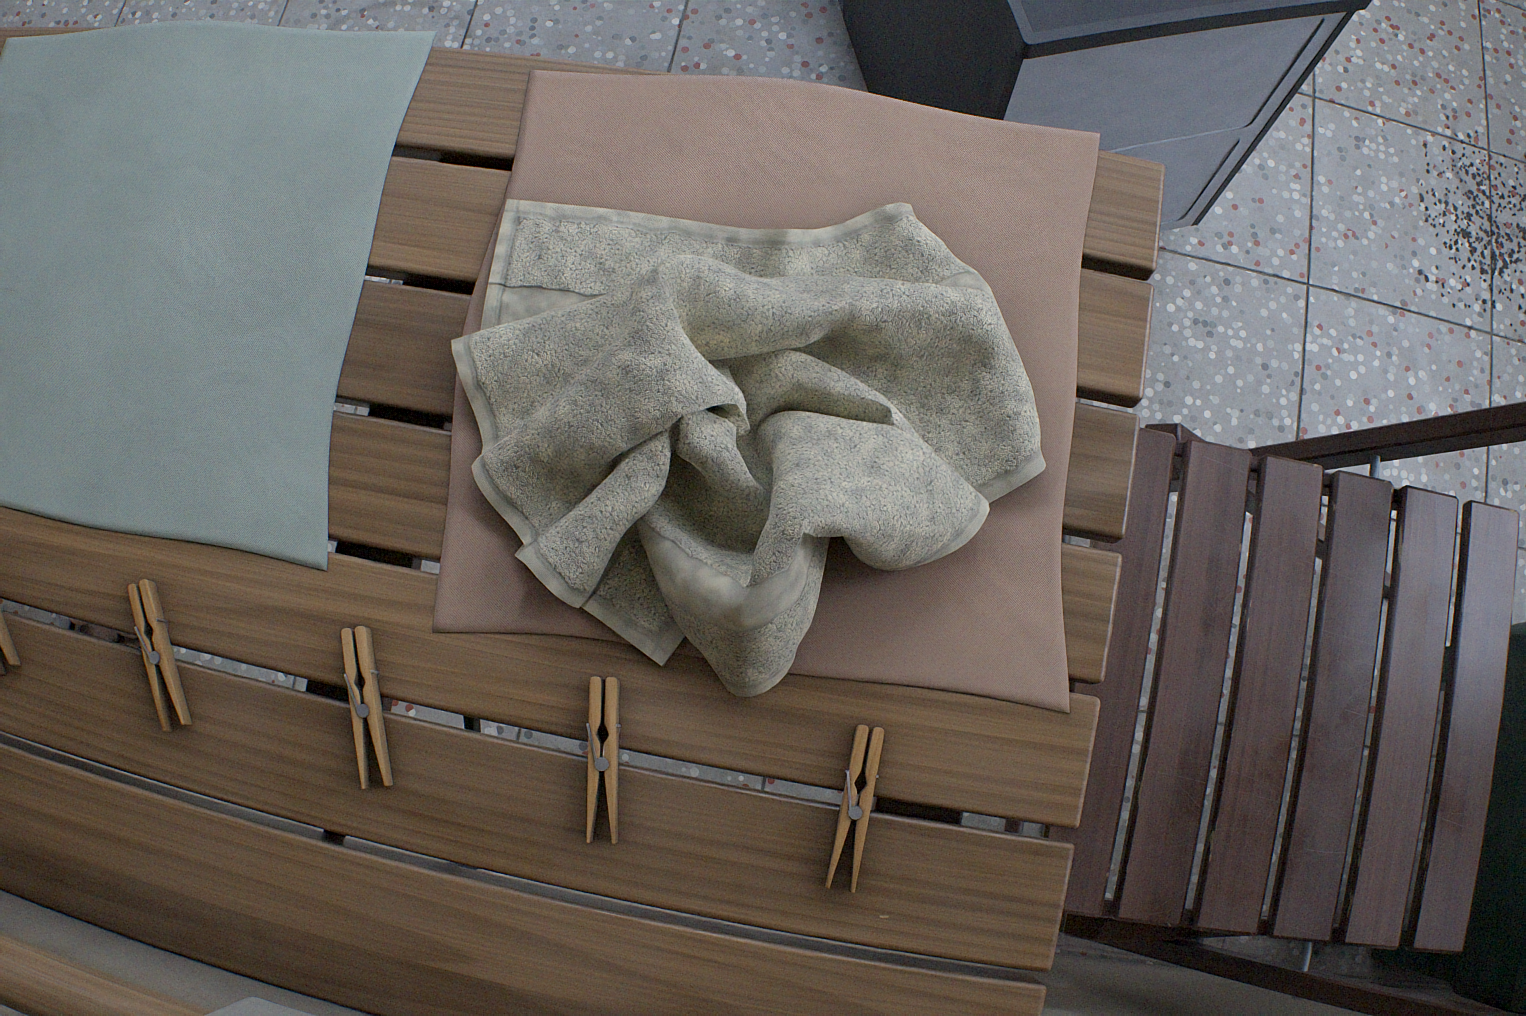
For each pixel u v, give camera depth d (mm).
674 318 538
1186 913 842
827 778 563
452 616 576
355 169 615
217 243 609
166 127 622
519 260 601
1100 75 922
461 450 587
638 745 566
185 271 607
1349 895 831
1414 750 845
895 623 574
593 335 582
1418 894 830
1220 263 1381
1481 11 1444
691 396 529
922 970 548
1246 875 832
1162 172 613
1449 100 1419
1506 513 874
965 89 1009
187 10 1452
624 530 545
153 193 615
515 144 617
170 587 579
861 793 552
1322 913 826
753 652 542
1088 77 922
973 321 560
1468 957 1021
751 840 558
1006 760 564
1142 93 969
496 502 573
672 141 616
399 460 589
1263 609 863
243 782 563
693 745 566
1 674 567
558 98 620
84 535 584
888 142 615
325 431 591
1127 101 979
